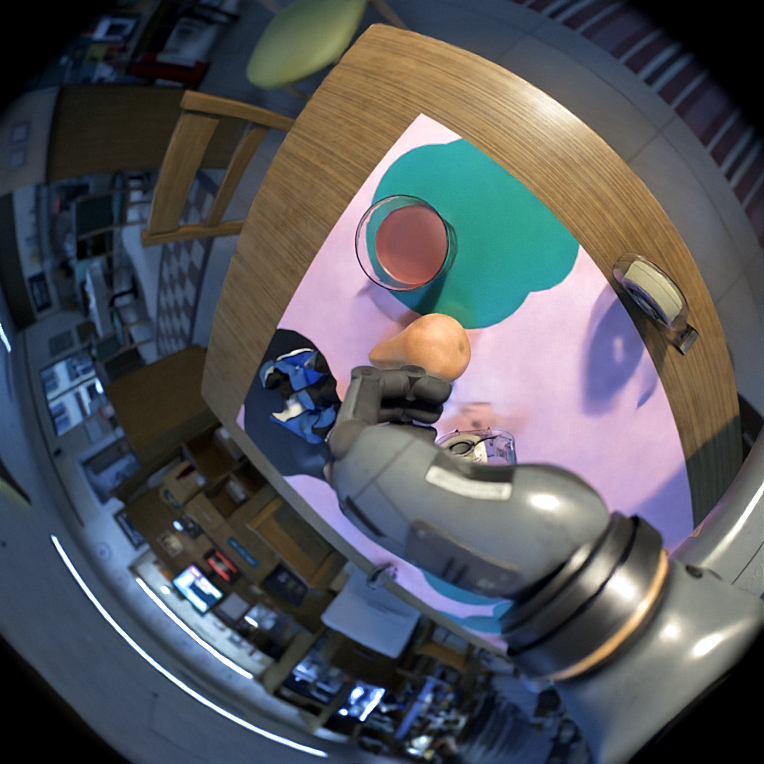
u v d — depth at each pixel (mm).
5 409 1193
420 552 80
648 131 269
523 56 344
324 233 289
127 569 2052
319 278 319
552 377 232
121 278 3197
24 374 2047
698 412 141
